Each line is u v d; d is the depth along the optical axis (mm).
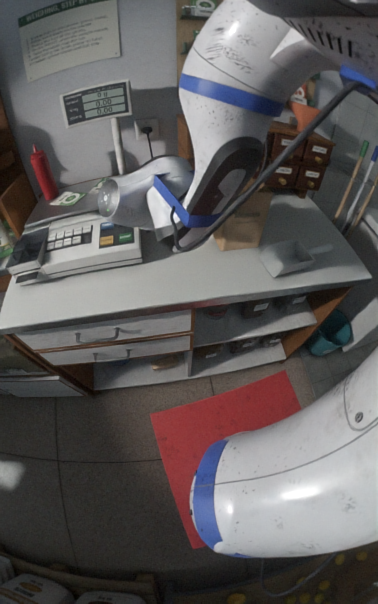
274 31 60
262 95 126
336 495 58
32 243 594
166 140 716
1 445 991
